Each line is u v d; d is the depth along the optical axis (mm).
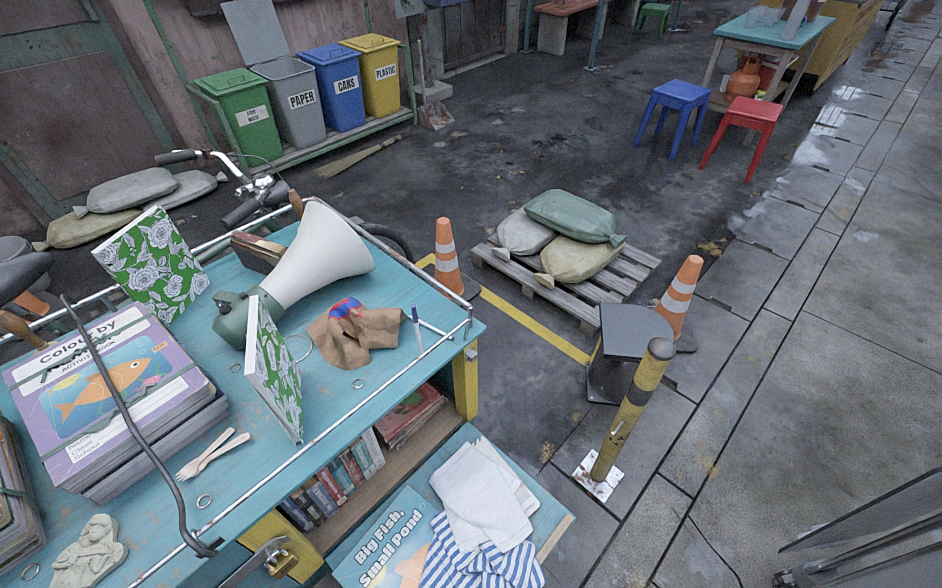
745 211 2731
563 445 1652
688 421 1741
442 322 880
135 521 618
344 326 819
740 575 1348
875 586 860
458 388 1024
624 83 4303
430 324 876
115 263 751
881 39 5255
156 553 589
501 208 2779
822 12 3452
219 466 674
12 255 2264
